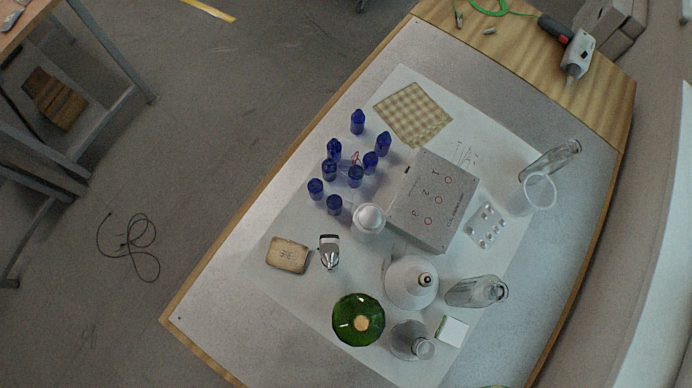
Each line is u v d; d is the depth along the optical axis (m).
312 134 0.738
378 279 0.652
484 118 0.756
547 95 0.784
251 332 0.621
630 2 1.065
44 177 1.236
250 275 0.651
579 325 0.654
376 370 0.603
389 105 0.754
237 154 1.590
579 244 0.673
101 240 1.462
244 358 0.607
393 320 0.630
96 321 1.351
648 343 0.444
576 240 0.676
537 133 0.750
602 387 0.472
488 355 0.610
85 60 1.790
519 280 0.652
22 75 1.530
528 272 0.656
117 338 1.334
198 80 1.716
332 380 0.598
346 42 1.789
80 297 1.380
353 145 0.730
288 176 0.710
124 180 1.551
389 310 0.636
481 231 0.679
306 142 0.732
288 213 0.687
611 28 1.124
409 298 0.591
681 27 0.743
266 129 1.628
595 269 0.717
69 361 1.287
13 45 0.802
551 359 0.674
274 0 1.894
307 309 0.635
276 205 0.692
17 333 1.306
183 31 1.828
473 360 0.608
